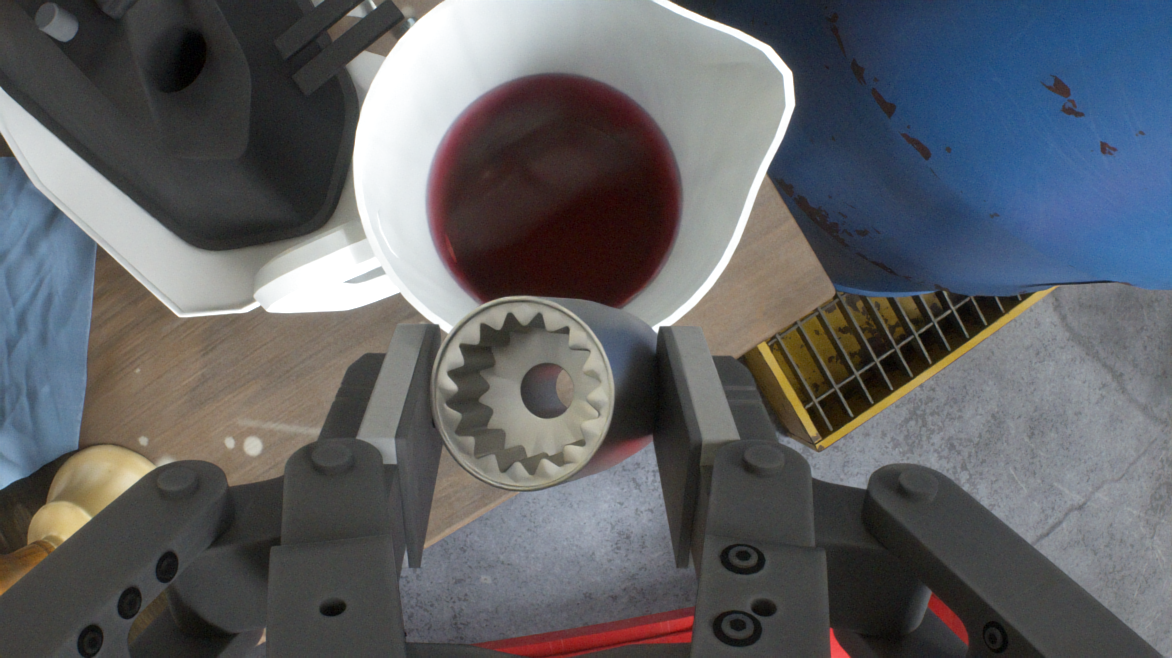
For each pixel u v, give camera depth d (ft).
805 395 4.156
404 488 0.364
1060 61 1.169
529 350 0.442
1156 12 0.916
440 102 0.949
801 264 1.329
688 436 0.365
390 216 0.850
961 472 4.247
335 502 0.307
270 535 0.311
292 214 1.108
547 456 0.435
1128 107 1.111
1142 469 4.311
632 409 0.418
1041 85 1.258
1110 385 4.292
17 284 1.250
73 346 1.263
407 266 0.831
